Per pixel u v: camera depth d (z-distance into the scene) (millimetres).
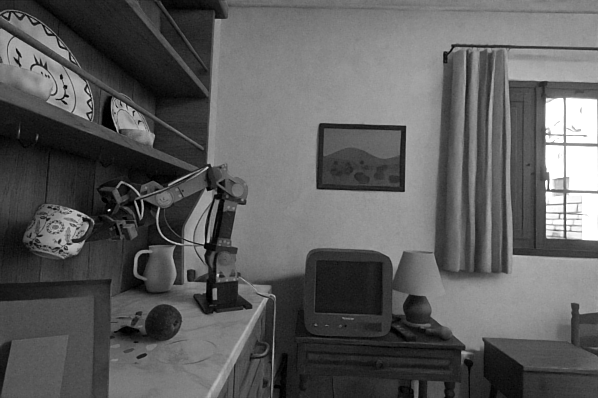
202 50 1132
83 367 382
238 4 1879
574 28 1839
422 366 1343
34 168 643
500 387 1496
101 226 642
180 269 1096
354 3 1860
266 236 1822
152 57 843
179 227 1103
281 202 1828
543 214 1776
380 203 1815
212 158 1827
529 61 1835
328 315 1366
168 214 1106
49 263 689
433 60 1849
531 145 1810
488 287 1777
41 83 457
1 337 342
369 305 1376
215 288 853
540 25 1845
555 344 1588
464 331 1768
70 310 363
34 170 644
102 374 392
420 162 1822
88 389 390
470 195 1700
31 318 349
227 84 1872
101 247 859
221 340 632
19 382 335
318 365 1353
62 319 362
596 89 1818
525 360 1387
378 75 1853
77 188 763
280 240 1819
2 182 578
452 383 1346
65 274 736
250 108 1862
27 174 628
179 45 1135
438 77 1844
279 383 1779
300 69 1865
